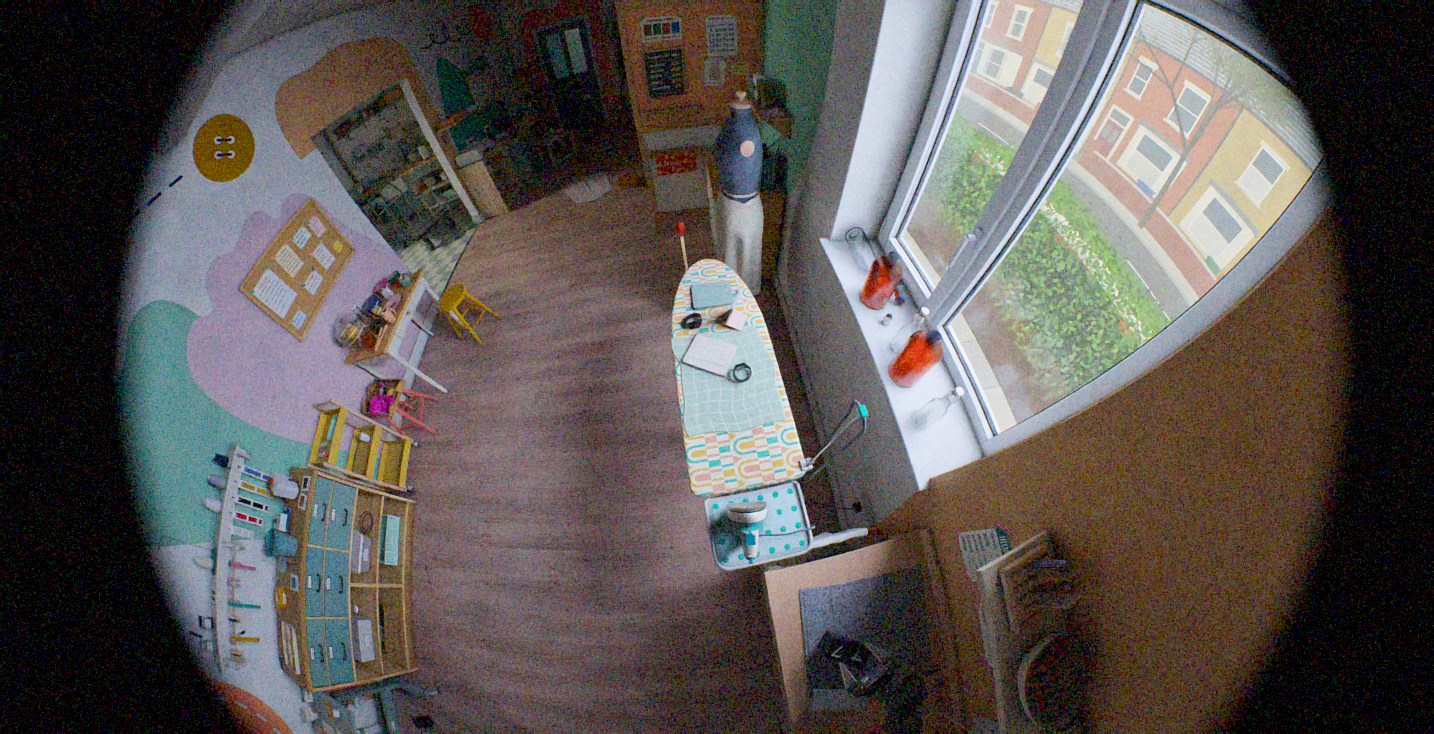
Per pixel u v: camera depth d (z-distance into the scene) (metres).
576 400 2.048
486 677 1.037
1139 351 0.352
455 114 2.163
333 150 2.146
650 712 1.077
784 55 1.347
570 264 2.746
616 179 3.566
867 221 1.308
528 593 1.383
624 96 4.447
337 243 1.229
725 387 1.125
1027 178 0.559
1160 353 0.301
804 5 0.946
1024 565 0.364
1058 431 0.411
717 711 1.100
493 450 1.832
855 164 1.051
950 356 1.028
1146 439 0.233
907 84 0.767
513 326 2.379
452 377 2.116
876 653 0.605
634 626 1.350
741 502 0.938
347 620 0.644
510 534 1.558
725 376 1.147
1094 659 0.208
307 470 0.784
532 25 2.895
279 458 0.694
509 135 3.043
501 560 1.464
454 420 1.925
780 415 1.071
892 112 0.863
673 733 1.011
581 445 1.888
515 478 1.747
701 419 1.064
